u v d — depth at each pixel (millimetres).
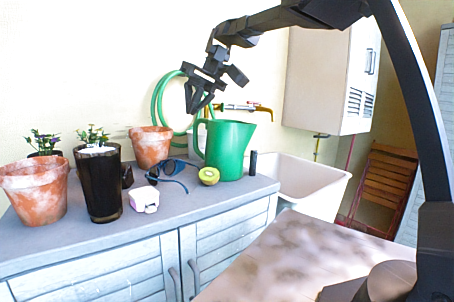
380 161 1514
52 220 307
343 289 236
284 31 1076
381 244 336
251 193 516
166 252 389
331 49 919
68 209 359
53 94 513
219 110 916
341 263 295
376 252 315
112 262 319
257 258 308
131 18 601
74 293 282
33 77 468
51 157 355
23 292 233
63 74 519
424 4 1155
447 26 854
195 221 429
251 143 1098
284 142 1295
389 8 142
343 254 316
